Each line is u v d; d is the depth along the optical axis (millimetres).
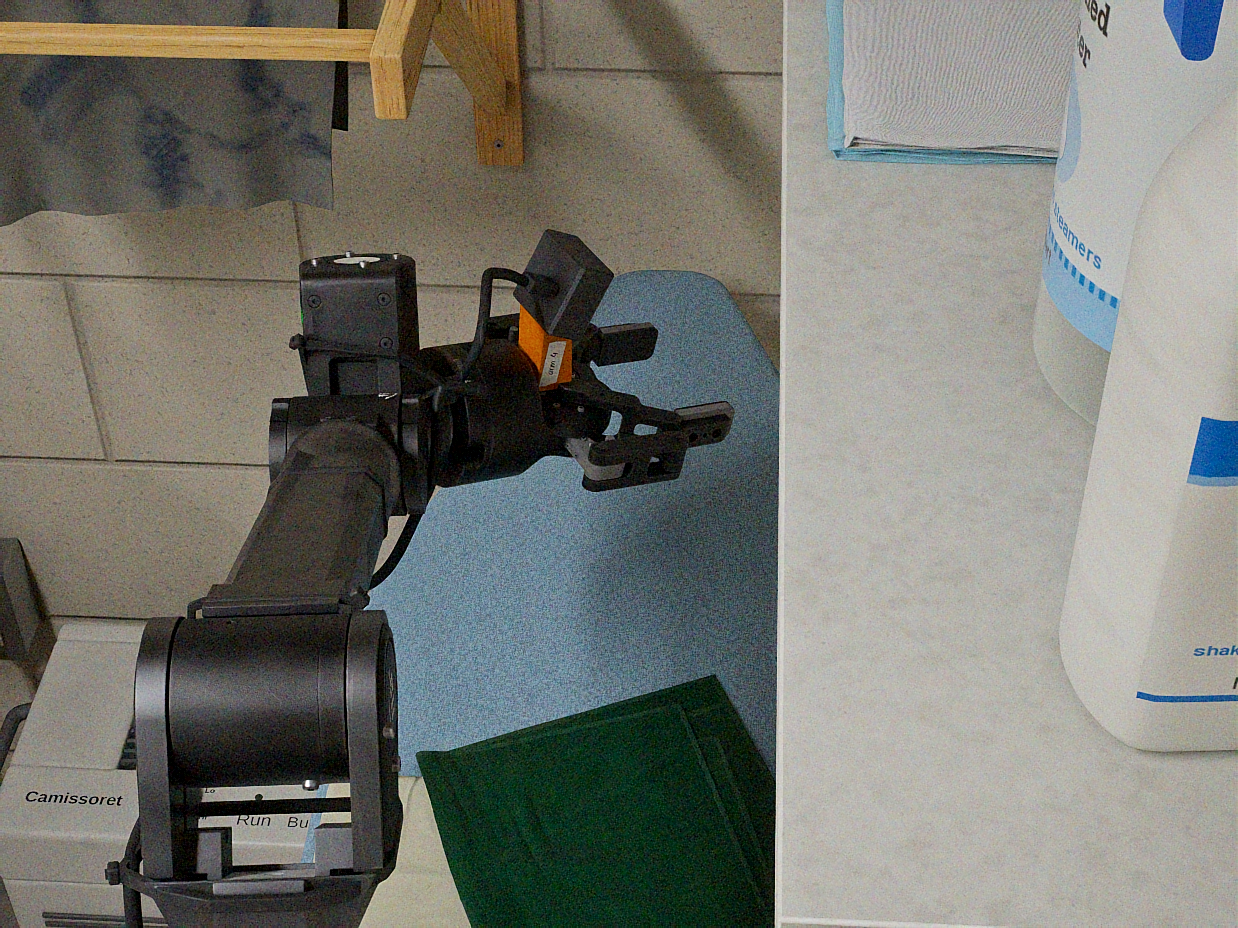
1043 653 496
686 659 1230
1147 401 414
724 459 1369
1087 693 473
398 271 998
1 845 1638
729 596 1270
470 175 1557
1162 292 399
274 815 1636
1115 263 520
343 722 674
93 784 1663
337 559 758
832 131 671
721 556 1298
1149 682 452
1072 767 468
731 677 1219
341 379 997
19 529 1848
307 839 1135
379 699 678
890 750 473
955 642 499
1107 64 496
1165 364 404
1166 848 450
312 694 674
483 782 1153
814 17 735
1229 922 435
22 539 1857
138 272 1642
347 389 998
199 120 1199
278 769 682
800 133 676
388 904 1096
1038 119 662
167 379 1716
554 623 1255
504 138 1519
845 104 674
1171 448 412
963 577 516
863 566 519
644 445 1058
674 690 1210
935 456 551
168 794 674
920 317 598
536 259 1053
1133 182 502
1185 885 443
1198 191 392
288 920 665
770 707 1200
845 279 613
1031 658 494
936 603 509
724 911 1084
